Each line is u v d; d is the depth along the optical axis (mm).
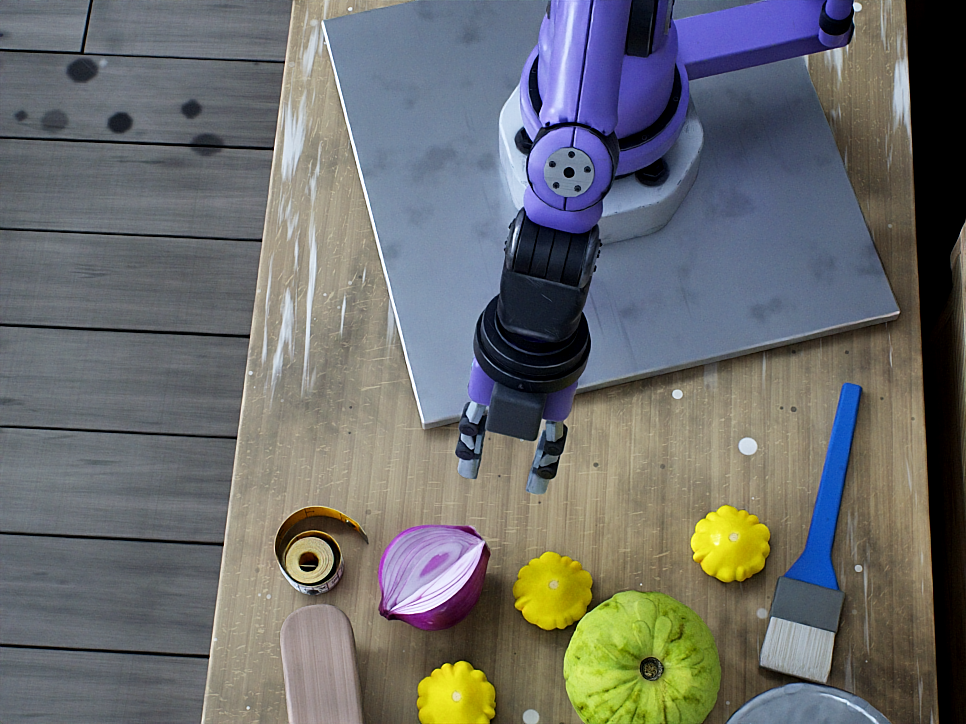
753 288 1297
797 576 1210
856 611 1210
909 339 1294
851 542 1230
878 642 1200
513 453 1262
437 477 1255
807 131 1352
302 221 1343
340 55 1388
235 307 2320
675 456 1259
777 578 1220
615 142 982
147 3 2525
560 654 1201
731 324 1286
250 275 2340
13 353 2299
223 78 2469
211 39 2497
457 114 1364
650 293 1297
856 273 1301
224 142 2425
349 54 1388
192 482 2220
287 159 1366
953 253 1350
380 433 1270
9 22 2514
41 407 2266
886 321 1296
